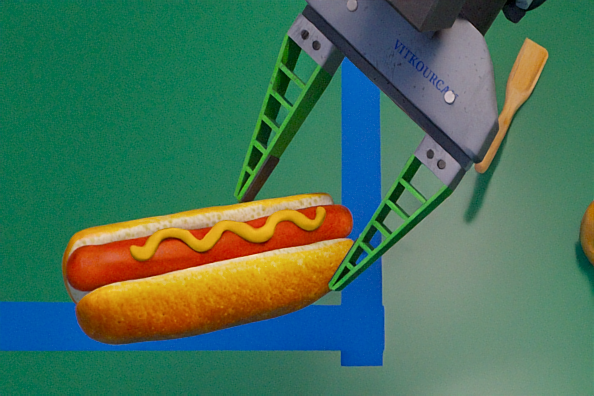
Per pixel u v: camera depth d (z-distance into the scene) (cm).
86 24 86.4
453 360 80.8
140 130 83.8
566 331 83.1
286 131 49.9
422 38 47.7
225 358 78.2
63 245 79.5
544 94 90.8
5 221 79.5
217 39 87.8
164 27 87.4
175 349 77.9
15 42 84.8
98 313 43.5
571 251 85.8
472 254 84.3
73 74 84.6
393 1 41.7
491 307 82.9
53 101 83.5
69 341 77.0
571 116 90.4
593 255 82.3
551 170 88.2
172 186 82.5
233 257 47.6
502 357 81.5
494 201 86.3
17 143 81.8
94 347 77.1
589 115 90.7
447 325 81.8
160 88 85.4
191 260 46.1
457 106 47.6
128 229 45.6
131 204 81.5
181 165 83.2
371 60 48.2
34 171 81.2
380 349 80.2
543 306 83.6
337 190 84.5
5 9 85.7
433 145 48.3
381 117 87.6
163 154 83.4
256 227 48.4
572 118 90.4
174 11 88.1
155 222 46.4
